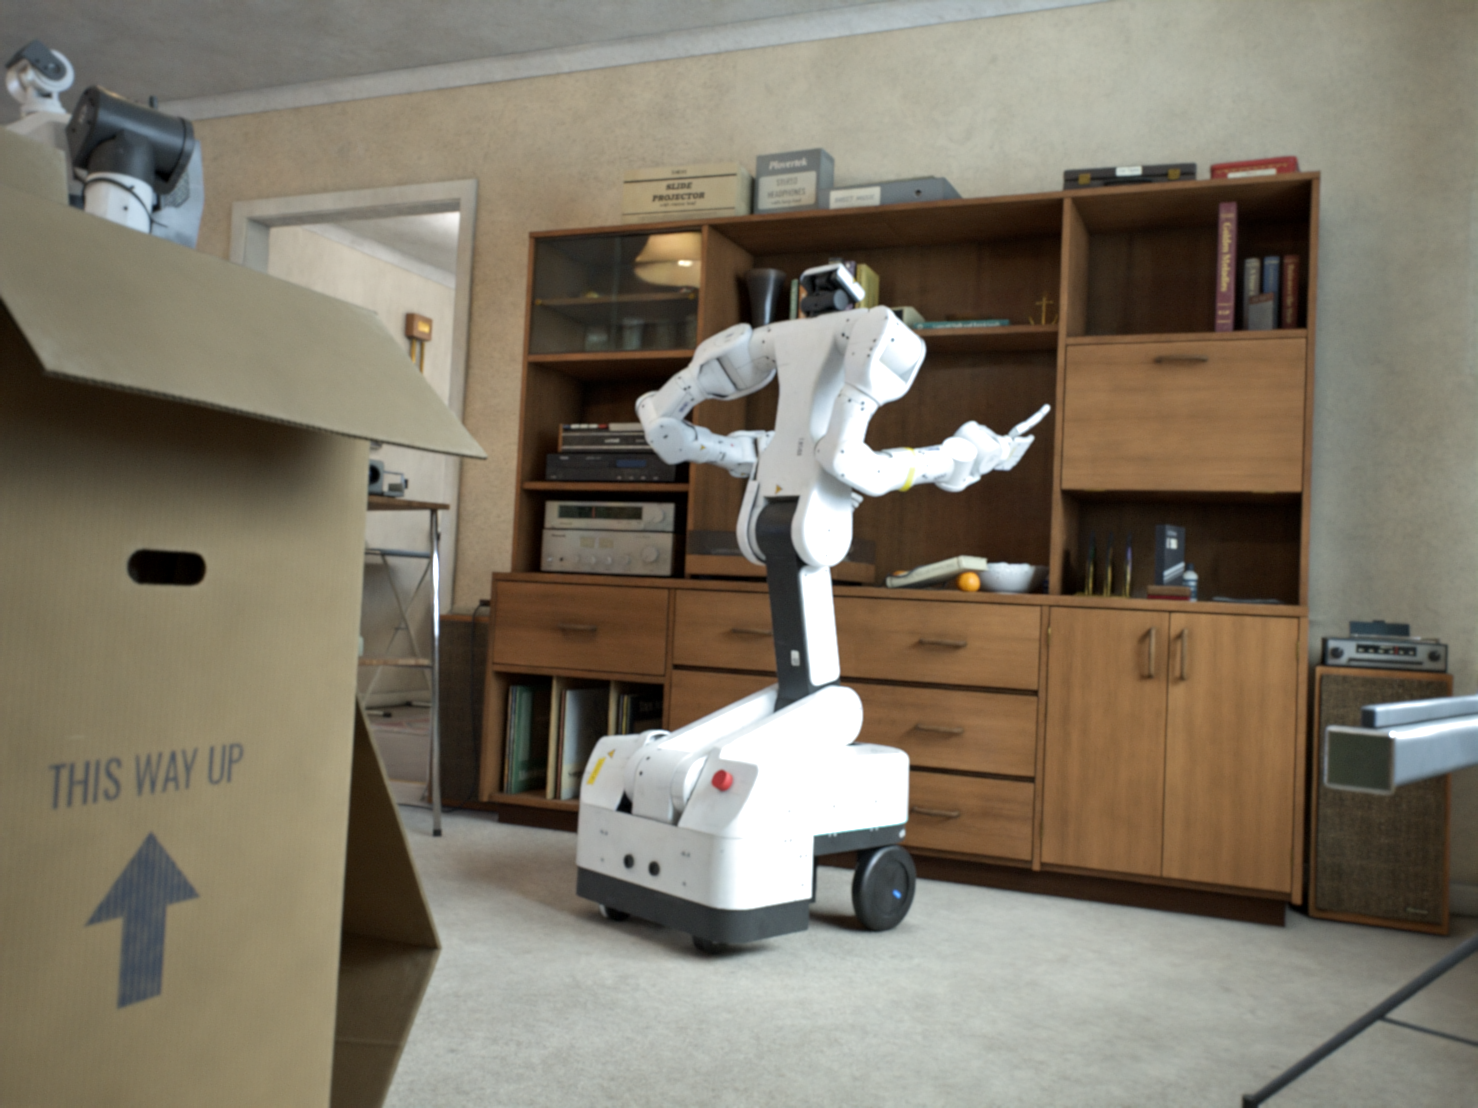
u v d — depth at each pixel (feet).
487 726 12.379
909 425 12.468
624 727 12.042
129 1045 3.715
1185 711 9.955
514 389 14.324
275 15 13.694
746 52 13.464
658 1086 6.022
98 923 3.607
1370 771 4.175
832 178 12.468
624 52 13.950
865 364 8.892
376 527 23.108
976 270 12.303
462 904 9.262
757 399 13.101
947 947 8.726
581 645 12.038
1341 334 11.111
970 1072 6.400
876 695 10.912
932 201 11.299
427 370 24.352
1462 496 10.687
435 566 11.770
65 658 3.487
